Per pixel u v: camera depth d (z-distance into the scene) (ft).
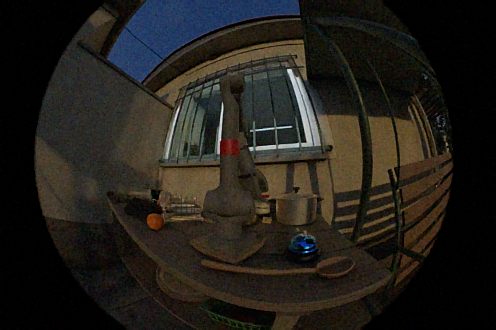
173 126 3.776
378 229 1.068
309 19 0.836
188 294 0.817
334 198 1.731
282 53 3.038
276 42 3.345
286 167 2.206
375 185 1.398
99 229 1.013
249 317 0.479
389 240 0.758
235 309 0.644
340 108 2.037
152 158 3.296
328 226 0.990
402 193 0.438
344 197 1.654
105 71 1.099
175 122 3.848
